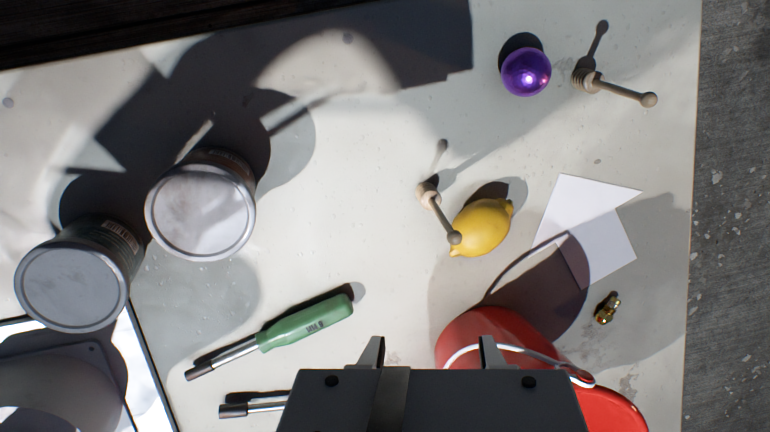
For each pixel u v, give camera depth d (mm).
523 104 497
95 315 436
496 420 205
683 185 549
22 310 505
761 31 1414
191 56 446
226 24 1241
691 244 1621
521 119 502
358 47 461
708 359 1792
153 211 412
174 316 527
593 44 486
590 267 568
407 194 514
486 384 225
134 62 442
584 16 476
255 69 456
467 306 567
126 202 482
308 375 239
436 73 477
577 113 507
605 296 586
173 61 446
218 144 474
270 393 574
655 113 518
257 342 524
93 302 432
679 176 545
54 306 429
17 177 462
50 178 466
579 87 484
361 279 540
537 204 536
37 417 450
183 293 520
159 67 446
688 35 495
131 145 465
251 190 447
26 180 464
